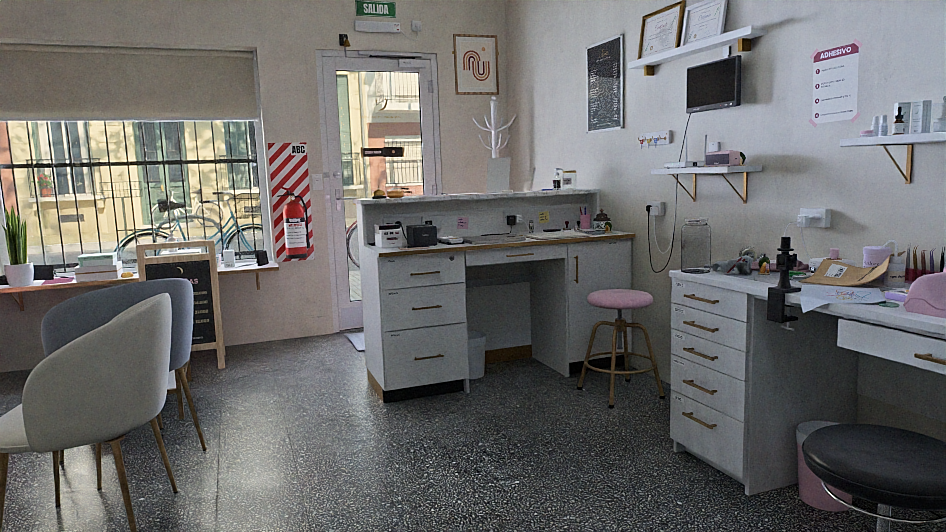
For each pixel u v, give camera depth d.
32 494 2.445
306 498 2.340
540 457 2.610
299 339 4.694
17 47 4.006
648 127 3.439
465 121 5.017
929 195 2.084
